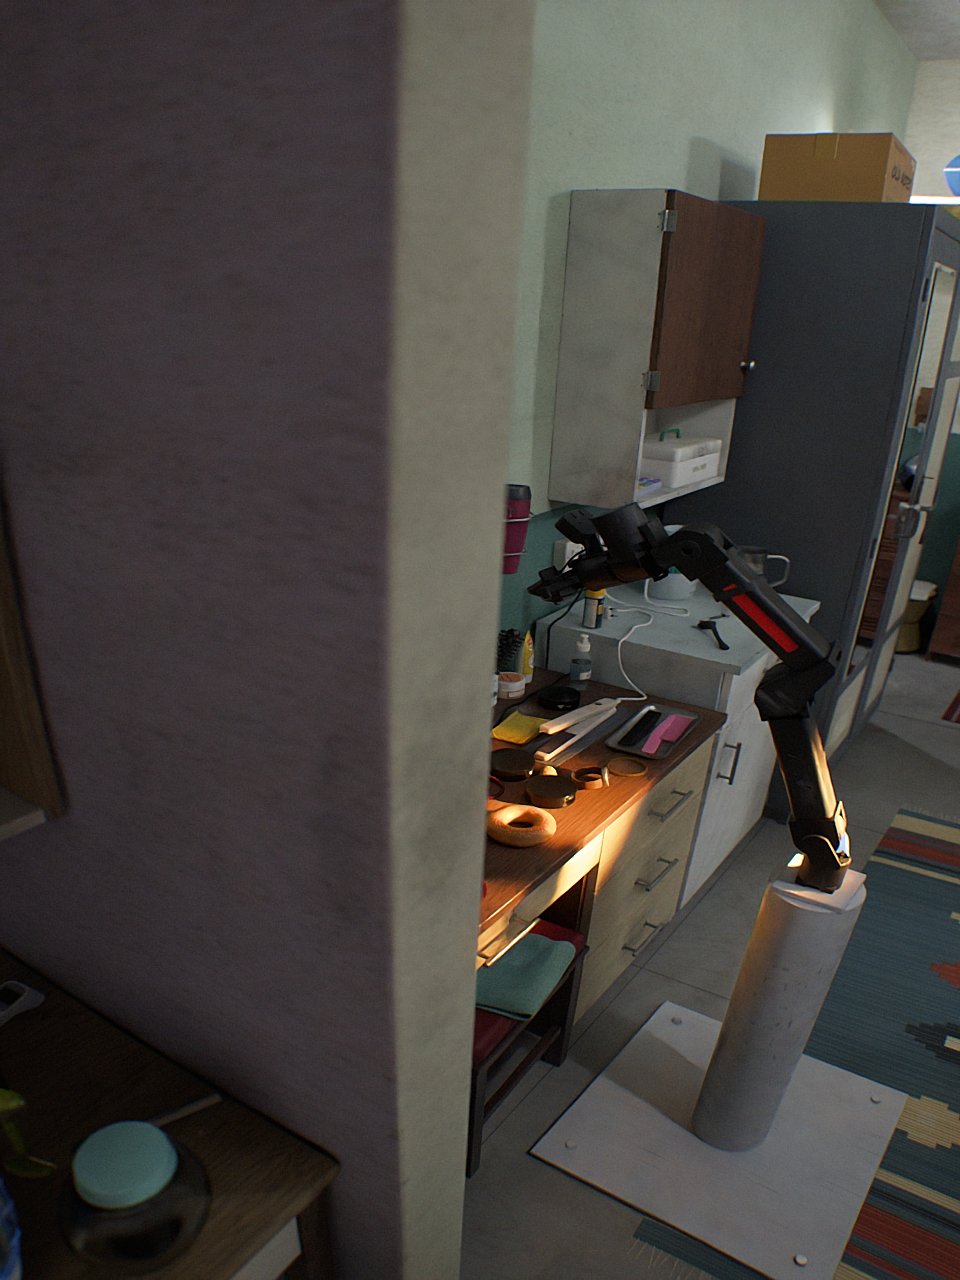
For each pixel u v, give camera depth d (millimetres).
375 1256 888
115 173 503
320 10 396
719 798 2054
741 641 1931
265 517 538
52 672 742
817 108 2542
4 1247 672
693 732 1738
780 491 2207
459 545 549
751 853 2436
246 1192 778
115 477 601
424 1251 901
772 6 2097
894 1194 1404
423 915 655
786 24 2195
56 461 632
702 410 2161
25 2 492
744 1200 1383
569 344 1763
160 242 503
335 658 550
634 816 1588
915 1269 1280
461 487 533
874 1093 1606
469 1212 1365
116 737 724
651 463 2011
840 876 1221
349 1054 731
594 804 1474
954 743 3106
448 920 691
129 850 790
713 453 2133
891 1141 1509
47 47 495
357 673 545
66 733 769
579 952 1542
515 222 494
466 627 584
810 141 1906
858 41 2674
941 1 2646
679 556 1112
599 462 1826
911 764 2951
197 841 719
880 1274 1272
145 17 450
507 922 1275
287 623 561
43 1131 827
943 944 2054
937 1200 1393
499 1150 1487
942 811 2660
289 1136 843
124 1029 984
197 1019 863
